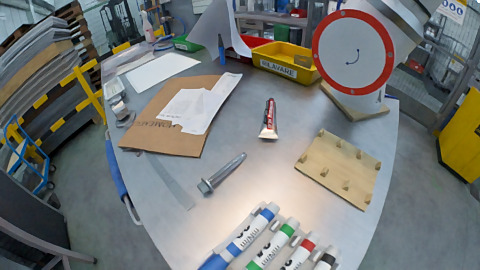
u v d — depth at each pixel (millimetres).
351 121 317
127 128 330
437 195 821
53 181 1022
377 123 310
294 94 391
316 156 254
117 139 305
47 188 936
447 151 929
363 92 180
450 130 970
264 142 287
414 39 109
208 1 649
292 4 2057
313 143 273
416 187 940
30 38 521
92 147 1421
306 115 334
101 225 833
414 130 1416
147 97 421
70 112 1245
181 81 460
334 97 360
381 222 826
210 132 310
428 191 879
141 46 961
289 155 265
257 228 167
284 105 360
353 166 234
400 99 1517
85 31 1753
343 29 156
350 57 170
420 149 1213
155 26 9821
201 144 284
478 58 461
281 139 291
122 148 281
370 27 129
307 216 193
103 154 1349
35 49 617
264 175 242
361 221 176
